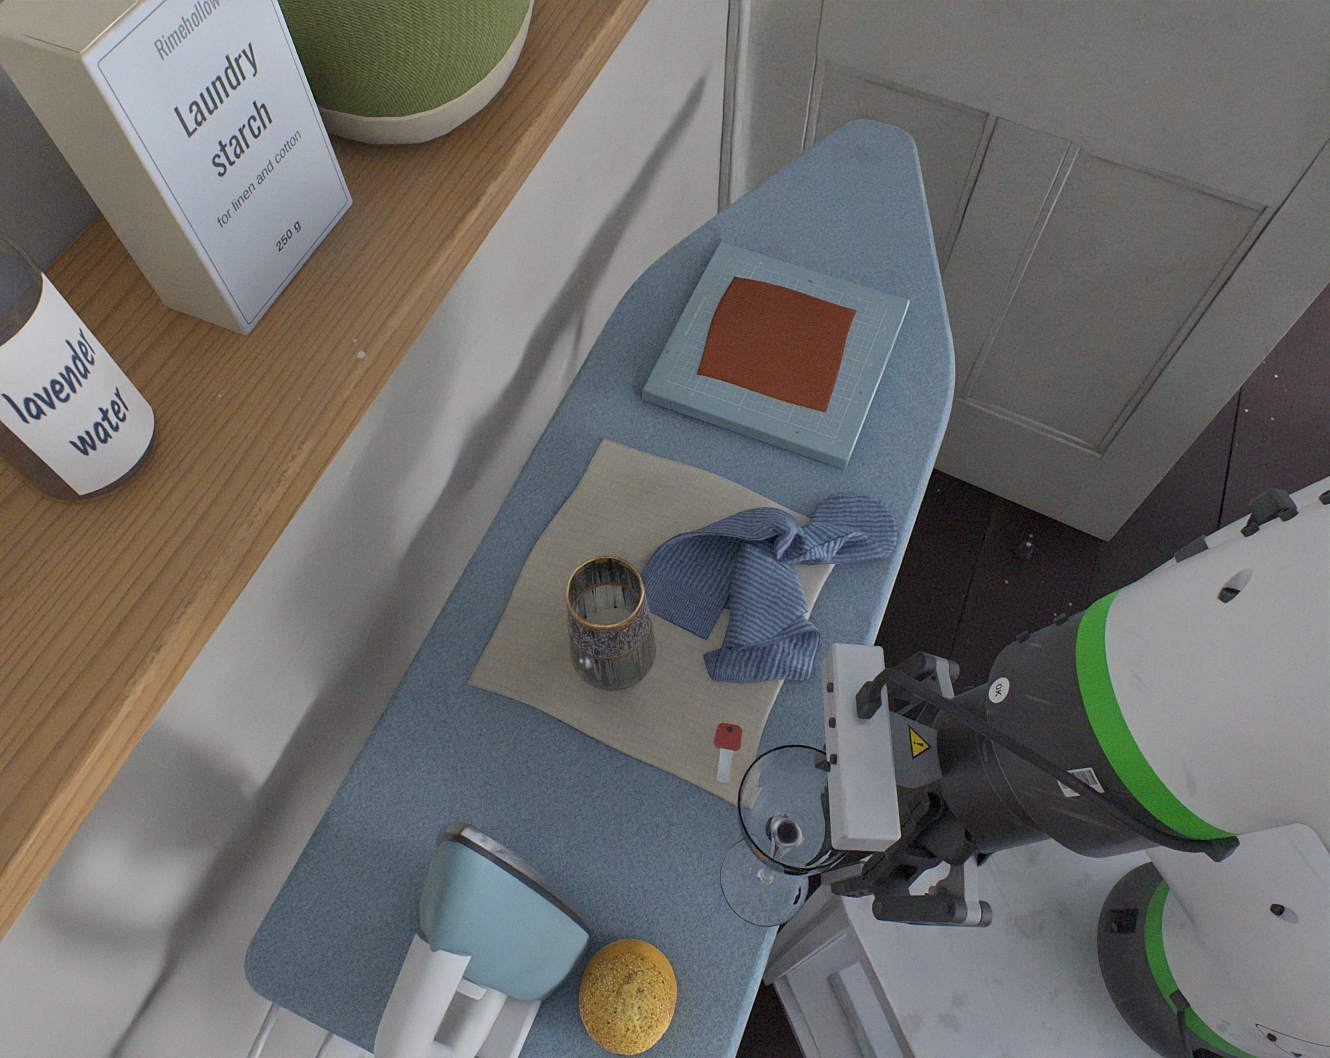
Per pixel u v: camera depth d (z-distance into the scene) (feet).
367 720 3.218
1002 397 5.722
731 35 4.328
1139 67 3.822
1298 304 4.299
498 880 1.840
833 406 3.220
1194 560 1.228
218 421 1.361
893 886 1.668
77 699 1.167
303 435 1.350
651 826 2.625
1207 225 4.252
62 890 2.049
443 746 2.729
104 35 1.051
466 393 3.076
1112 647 1.239
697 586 2.938
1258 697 1.075
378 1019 2.400
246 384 1.392
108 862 2.165
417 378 2.741
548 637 2.884
